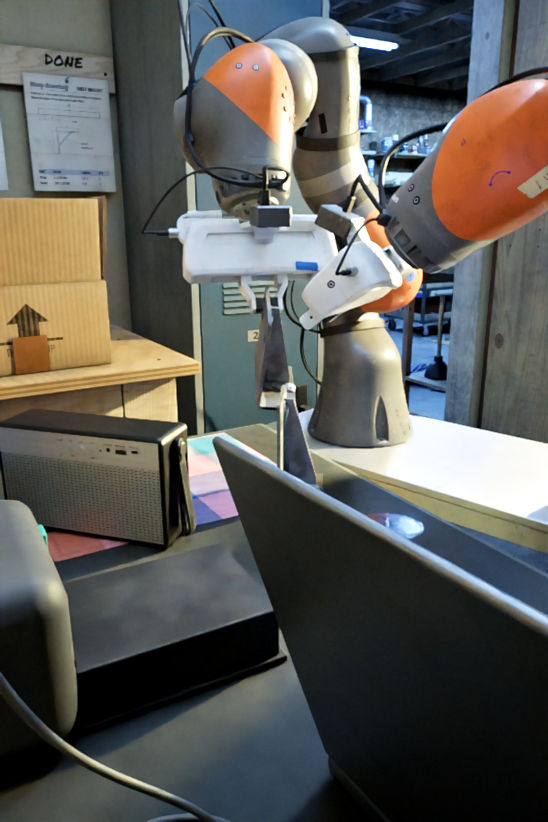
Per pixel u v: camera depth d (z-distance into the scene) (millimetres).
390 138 7934
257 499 274
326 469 869
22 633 365
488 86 2448
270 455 922
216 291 1537
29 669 373
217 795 378
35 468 681
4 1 1566
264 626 478
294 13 1466
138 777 391
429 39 6391
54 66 1638
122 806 372
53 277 924
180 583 514
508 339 2566
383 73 7874
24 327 920
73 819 364
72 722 403
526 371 2515
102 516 671
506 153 584
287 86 830
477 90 2494
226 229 812
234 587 508
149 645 440
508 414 2622
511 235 2480
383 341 1389
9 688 253
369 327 1397
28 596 368
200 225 805
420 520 721
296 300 1656
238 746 413
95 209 921
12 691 255
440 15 5468
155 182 1593
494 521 1093
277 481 247
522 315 2492
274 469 251
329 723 347
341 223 721
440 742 236
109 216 1816
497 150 586
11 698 254
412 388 4233
